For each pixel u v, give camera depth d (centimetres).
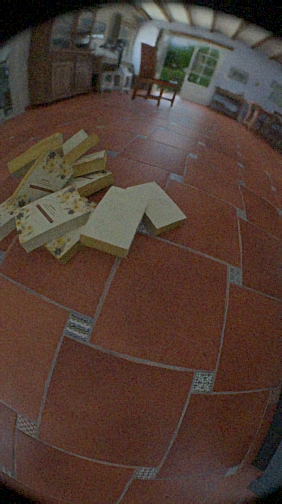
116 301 35.2
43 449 14.2
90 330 31.5
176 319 35.7
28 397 20.9
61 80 94.2
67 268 36.2
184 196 55.2
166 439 21.8
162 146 73.3
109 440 20.1
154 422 24.0
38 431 17.0
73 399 23.7
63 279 34.9
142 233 44.6
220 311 38.4
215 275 42.8
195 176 63.8
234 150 103.3
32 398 21.2
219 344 34.5
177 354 32.2
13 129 74.4
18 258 34.5
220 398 28.0
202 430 23.4
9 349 24.8
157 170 60.1
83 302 33.7
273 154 177.2
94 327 31.9
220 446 20.4
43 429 17.7
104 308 34.1
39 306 31.0
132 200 38.3
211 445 20.8
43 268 35.0
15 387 21.0
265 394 28.5
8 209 35.7
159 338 33.2
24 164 32.1
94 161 40.8
